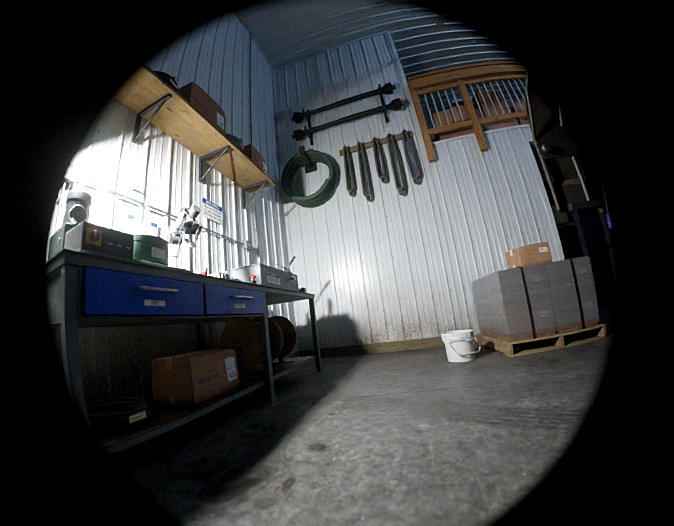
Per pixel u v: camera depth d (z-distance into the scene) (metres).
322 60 4.380
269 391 1.748
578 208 0.957
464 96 3.445
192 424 1.454
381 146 3.850
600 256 4.756
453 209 3.451
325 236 3.964
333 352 3.706
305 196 3.741
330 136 4.133
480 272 3.268
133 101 1.536
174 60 2.070
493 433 0.923
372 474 0.806
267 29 3.784
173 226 1.676
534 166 3.152
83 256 0.736
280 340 2.203
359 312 3.681
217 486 0.799
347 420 1.322
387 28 4.006
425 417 1.212
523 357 1.993
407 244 3.585
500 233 3.239
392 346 3.475
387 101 3.907
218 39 2.844
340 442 1.079
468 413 1.162
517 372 1.634
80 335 1.194
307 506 0.676
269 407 1.696
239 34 3.427
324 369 2.845
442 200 3.507
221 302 1.383
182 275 1.165
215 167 2.553
